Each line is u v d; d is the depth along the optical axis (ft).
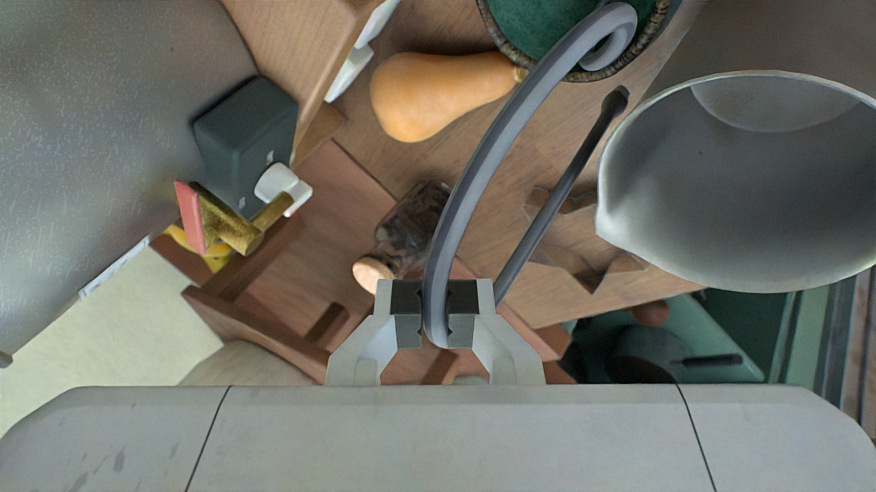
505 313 2.057
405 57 1.240
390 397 0.402
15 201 0.695
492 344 0.489
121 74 0.772
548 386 0.412
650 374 3.522
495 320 0.495
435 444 0.373
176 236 2.716
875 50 0.616
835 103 0.923
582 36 0.454
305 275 2.902
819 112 0.945
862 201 0.738
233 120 0.886
